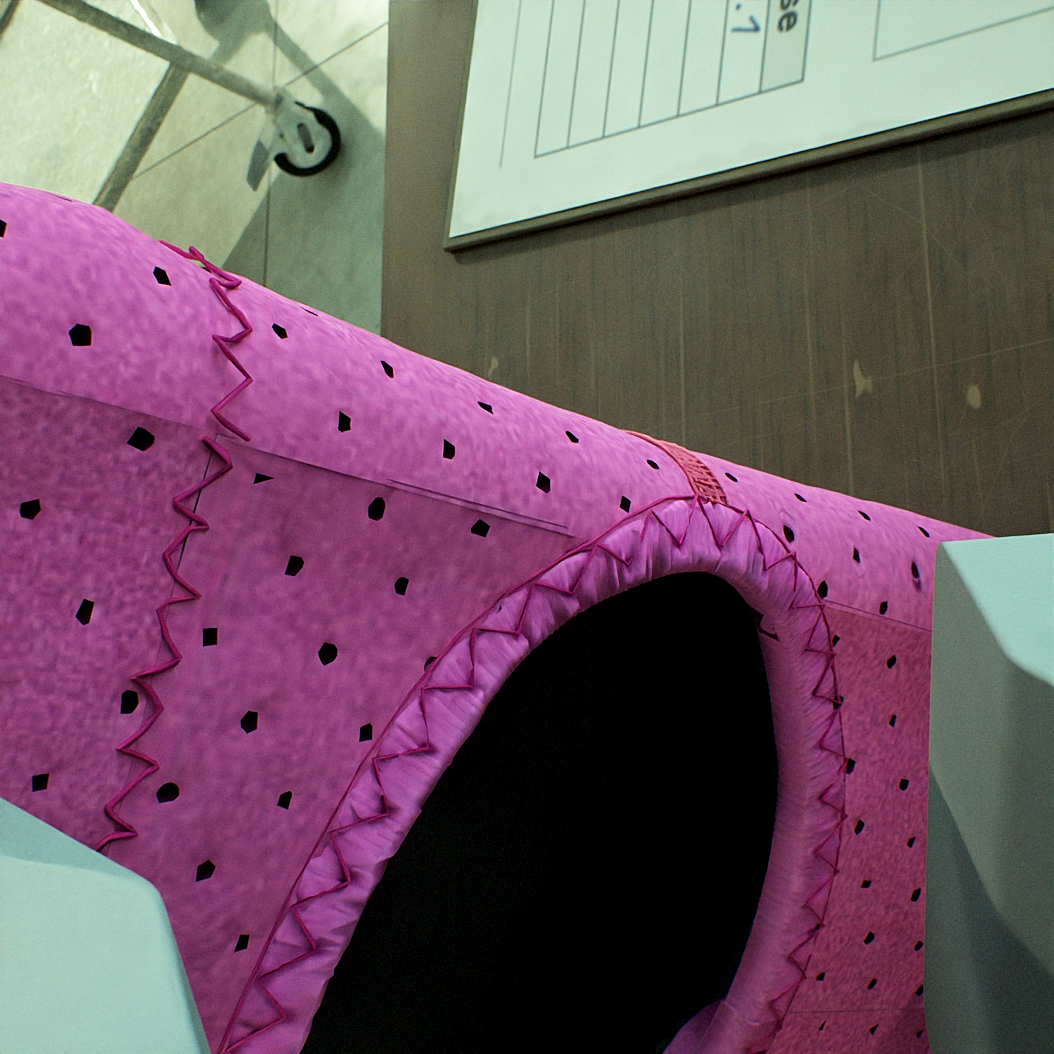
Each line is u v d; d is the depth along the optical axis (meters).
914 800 0.244
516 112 0.417
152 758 0.154
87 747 0.149
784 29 0.356
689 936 0.290
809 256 0.342
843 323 0.332
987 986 0.130
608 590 0.188
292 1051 0.176
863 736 0.232
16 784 0.145
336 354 0.161
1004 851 0.120
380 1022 0.244
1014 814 0.117
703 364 0.358
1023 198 0.308
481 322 0.415
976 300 0.311
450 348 0.422
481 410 0.176
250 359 0.153
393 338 0.441
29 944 0.099
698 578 0.242
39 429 0.138
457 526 0.171
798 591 0.210
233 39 2.308
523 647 0.182
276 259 2.122
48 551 0.142
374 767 0.171
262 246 2.152
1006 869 0.121
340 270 2.013
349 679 0.168
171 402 0.146
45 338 0.137
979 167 0.316
